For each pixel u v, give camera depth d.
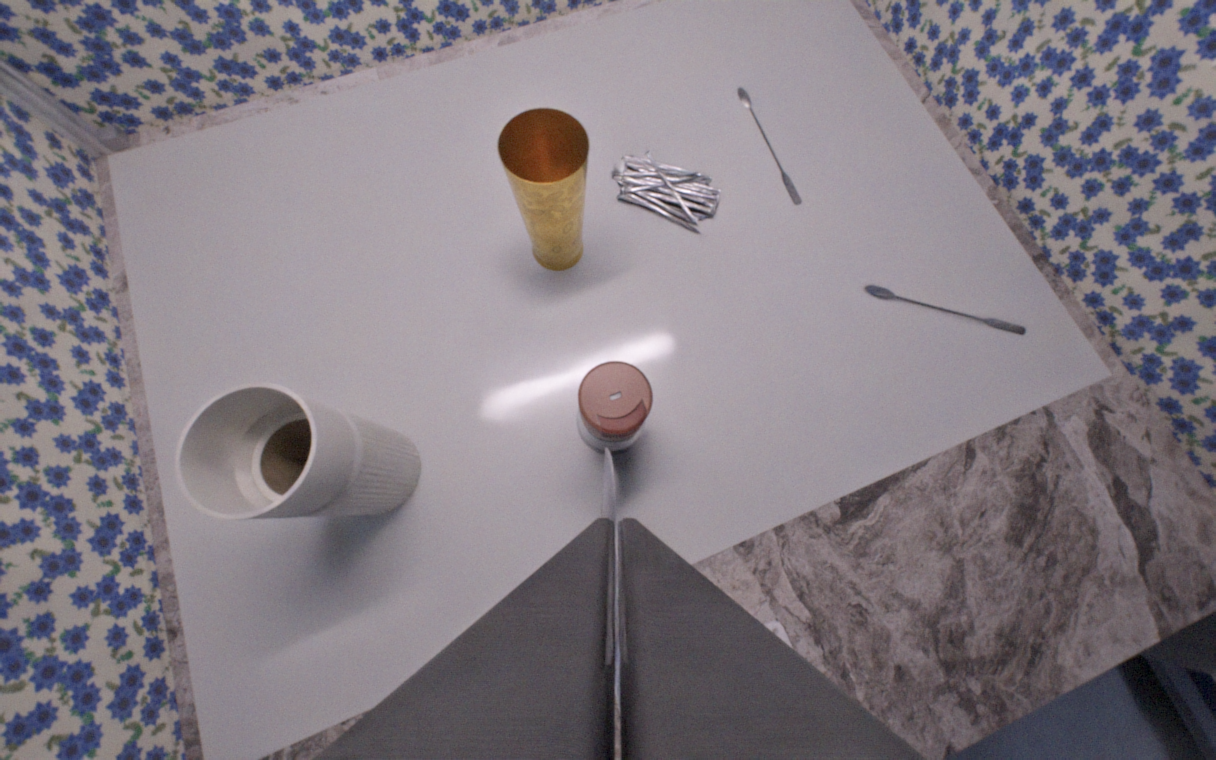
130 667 0.373
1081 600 0.442
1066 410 0.491
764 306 0.509
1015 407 0.487
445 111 0.564
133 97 0.513
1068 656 0.429
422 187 0.535
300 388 0.470
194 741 0.391
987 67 0.526
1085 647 0.431
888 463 0.468
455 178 0.540
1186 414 0.471
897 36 0.611
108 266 0.498
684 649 0.075
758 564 0.441
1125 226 0.463
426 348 0.485
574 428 0.468
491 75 0.581
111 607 0.376
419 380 0.476
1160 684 1.071
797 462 0.465
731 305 0.508
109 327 0.471
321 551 0.431
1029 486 0.469
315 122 0.554
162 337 0.480
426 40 0.576
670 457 0.463
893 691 0.417
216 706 0.396
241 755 0.388
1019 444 0.480
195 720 0.395
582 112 0.570
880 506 0.459
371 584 0.425
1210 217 0.407
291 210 0.523
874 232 0.538
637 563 0.107
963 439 0.477
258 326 0.486
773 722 0.060
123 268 0.501
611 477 0.212
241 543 0.430
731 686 0.067
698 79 0.589
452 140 0.554
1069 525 0.460
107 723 0.344
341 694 0.401
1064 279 0.530
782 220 0.538
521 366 0.483
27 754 0.296
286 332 0.485
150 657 0.391
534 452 0.460
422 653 0.411
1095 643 0.432
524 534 0.440
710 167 0.554
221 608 0.416
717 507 0.452
